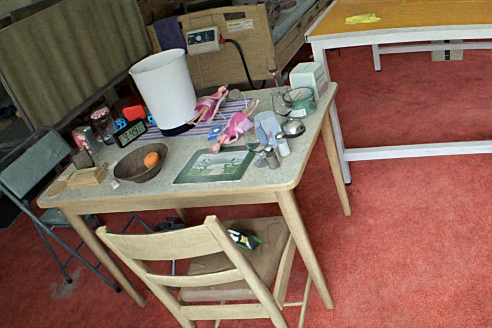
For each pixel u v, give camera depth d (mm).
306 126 1452
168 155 1327
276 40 2899
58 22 1580
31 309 1529
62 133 2625
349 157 2236
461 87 3346
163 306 1649
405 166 2508
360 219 2149
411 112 3023
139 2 3490
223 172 1232
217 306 1186
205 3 4048
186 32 2497
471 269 1904
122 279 1495
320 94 1625
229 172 1232
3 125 1638
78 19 1721
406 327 1659
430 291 1805
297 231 1388
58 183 1189
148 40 2408
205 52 2531
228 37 2587
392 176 2432
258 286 1109
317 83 1585
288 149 1301
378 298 1768
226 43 2613
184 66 1351
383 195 2299
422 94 3250
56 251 1859
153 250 895
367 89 3341
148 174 1173
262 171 1242
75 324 1505
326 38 1777
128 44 2190
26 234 1952
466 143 2294
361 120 2942
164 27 2415
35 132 1405
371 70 3652
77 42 1744
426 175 2440
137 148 1254
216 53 2647
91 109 2987
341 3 2227
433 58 3756
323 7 3994
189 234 885
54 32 1562
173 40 2488
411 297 1777
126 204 1230
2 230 1965
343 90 3340
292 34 3114
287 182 1198
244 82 3073
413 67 3682
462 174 2449
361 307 1728
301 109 1477
